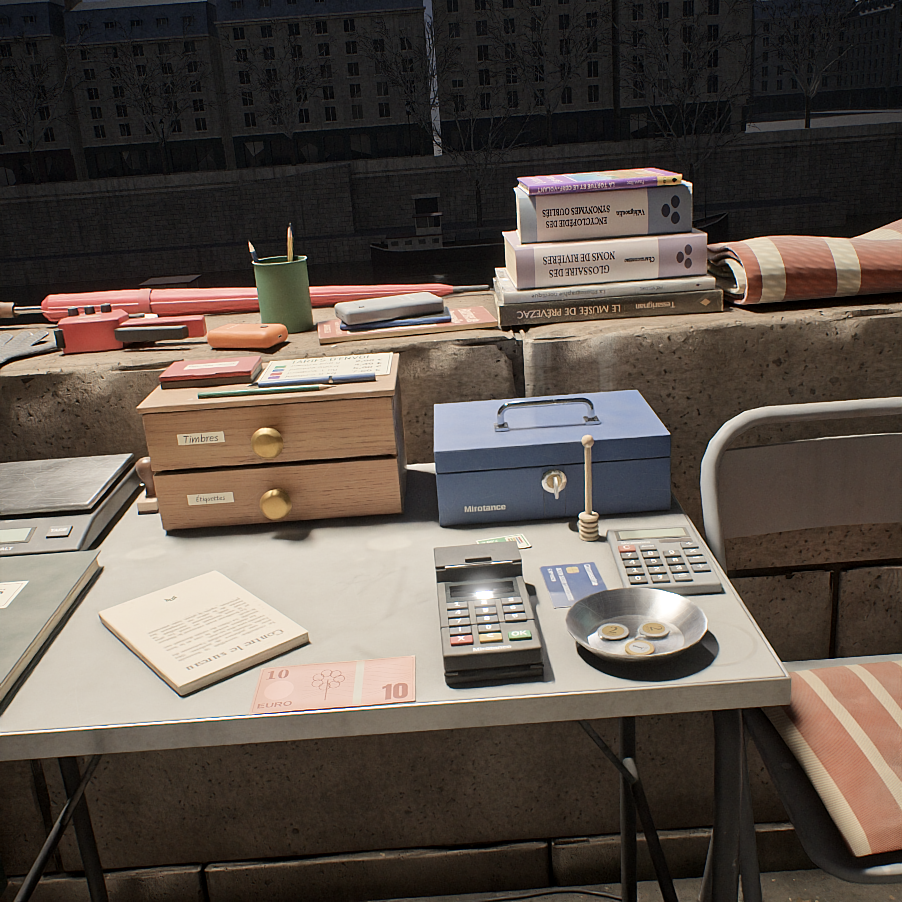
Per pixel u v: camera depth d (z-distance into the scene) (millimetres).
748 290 1288
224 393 1058
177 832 1517
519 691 753
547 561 966
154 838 1520
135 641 849
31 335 1459
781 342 1287
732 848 831
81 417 1300
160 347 1354
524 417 1125
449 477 1044
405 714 748
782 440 1331
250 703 763
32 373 1282
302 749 1474
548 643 817
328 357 1199
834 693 1148
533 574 941
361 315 1313
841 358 1296
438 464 1039
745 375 1300
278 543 1054
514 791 1505
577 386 1300
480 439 1061
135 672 819
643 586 879
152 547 1067
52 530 1057
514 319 1322
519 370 1300
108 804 1498
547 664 787
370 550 1020
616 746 1483
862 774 1010
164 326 1328
